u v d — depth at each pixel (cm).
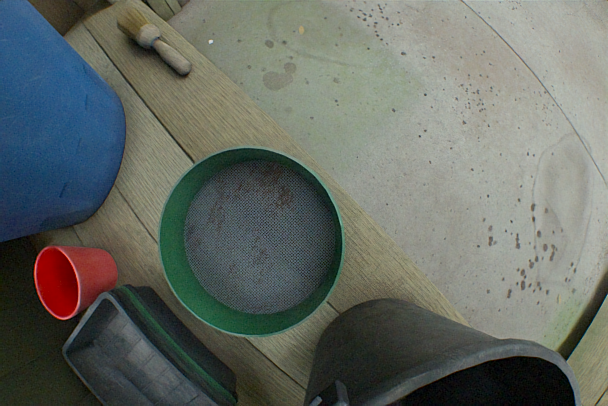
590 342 41.9
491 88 54.6
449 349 13.4
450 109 54.4
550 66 55.7
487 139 54.0
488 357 10.8
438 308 32.4
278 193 32.1
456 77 54.9
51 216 23.1
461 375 25.3
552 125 54.5
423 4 56.3
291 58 54.9
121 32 35.0
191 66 34.4
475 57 55.4
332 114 54.1
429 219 52.8
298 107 54.2
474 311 51.6
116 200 33.2
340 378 16.3
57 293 25.5
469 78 54.7
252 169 32.2
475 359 10.8
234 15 55.8
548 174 53.6
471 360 10.8
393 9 56.0
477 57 55.4
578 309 51.2
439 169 53.5
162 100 34.1
